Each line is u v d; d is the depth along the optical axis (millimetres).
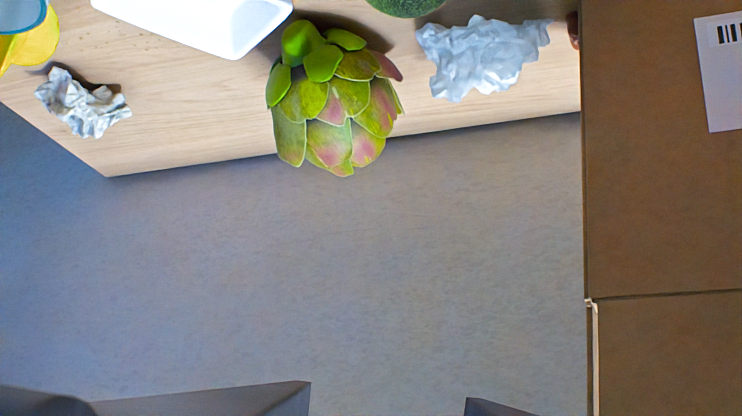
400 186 905
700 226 460
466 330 823
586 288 469
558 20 744
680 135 483
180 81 858
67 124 941
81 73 856
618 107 500
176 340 928
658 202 472
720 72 489
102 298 983
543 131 873
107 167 1019
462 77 724
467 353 814
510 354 799
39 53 756
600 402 442
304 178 950
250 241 943
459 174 887
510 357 798
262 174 971
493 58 725
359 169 930
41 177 1088
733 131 474
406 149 920
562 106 855
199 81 856
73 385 953
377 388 831
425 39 754
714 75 489
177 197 1000
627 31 517
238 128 927
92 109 847
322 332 873
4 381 988
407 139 924
